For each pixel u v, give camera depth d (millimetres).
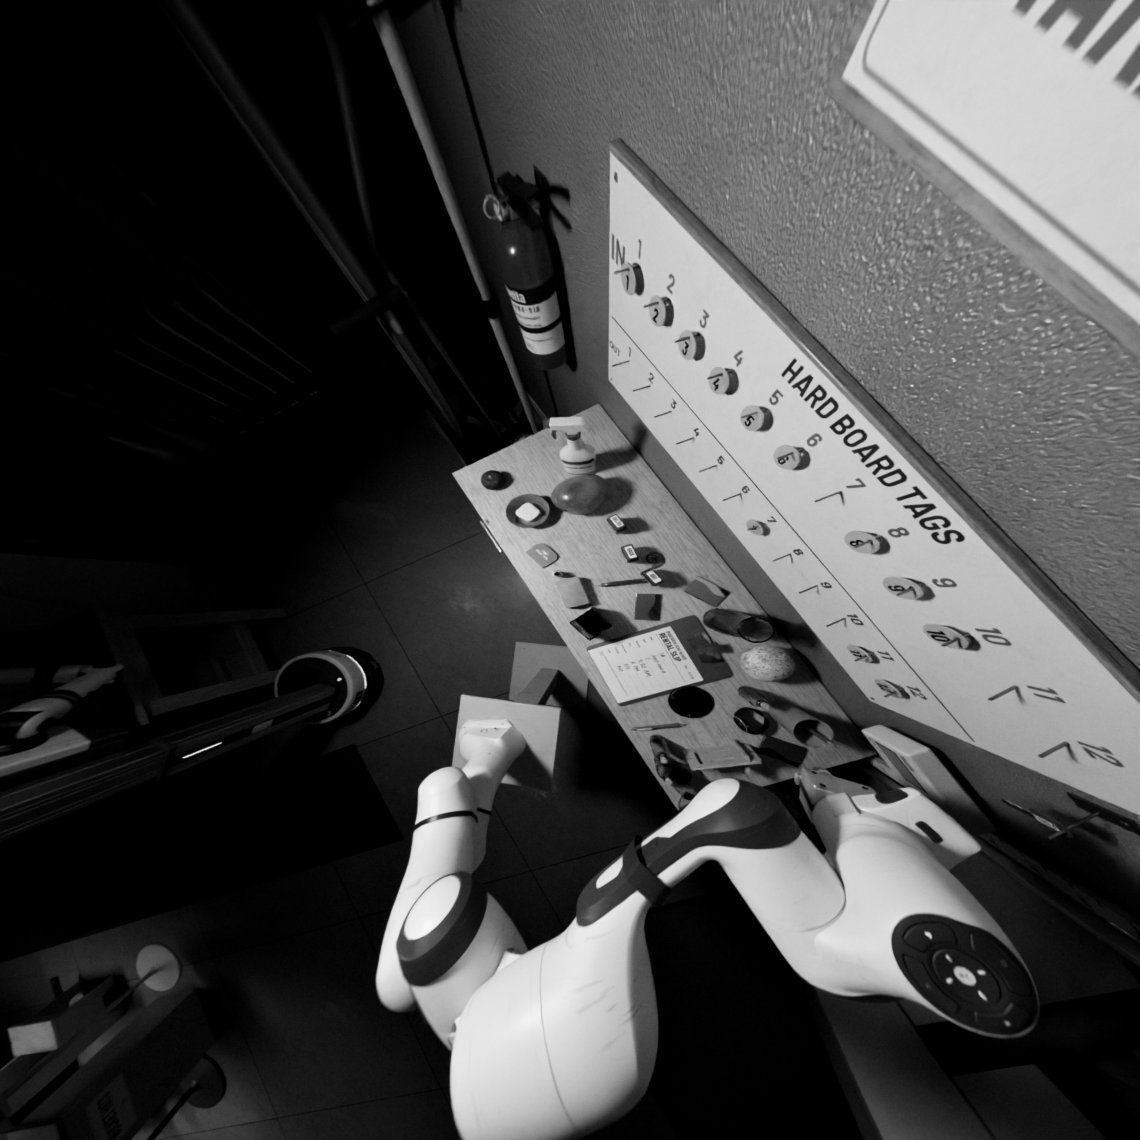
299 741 1995
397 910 425
